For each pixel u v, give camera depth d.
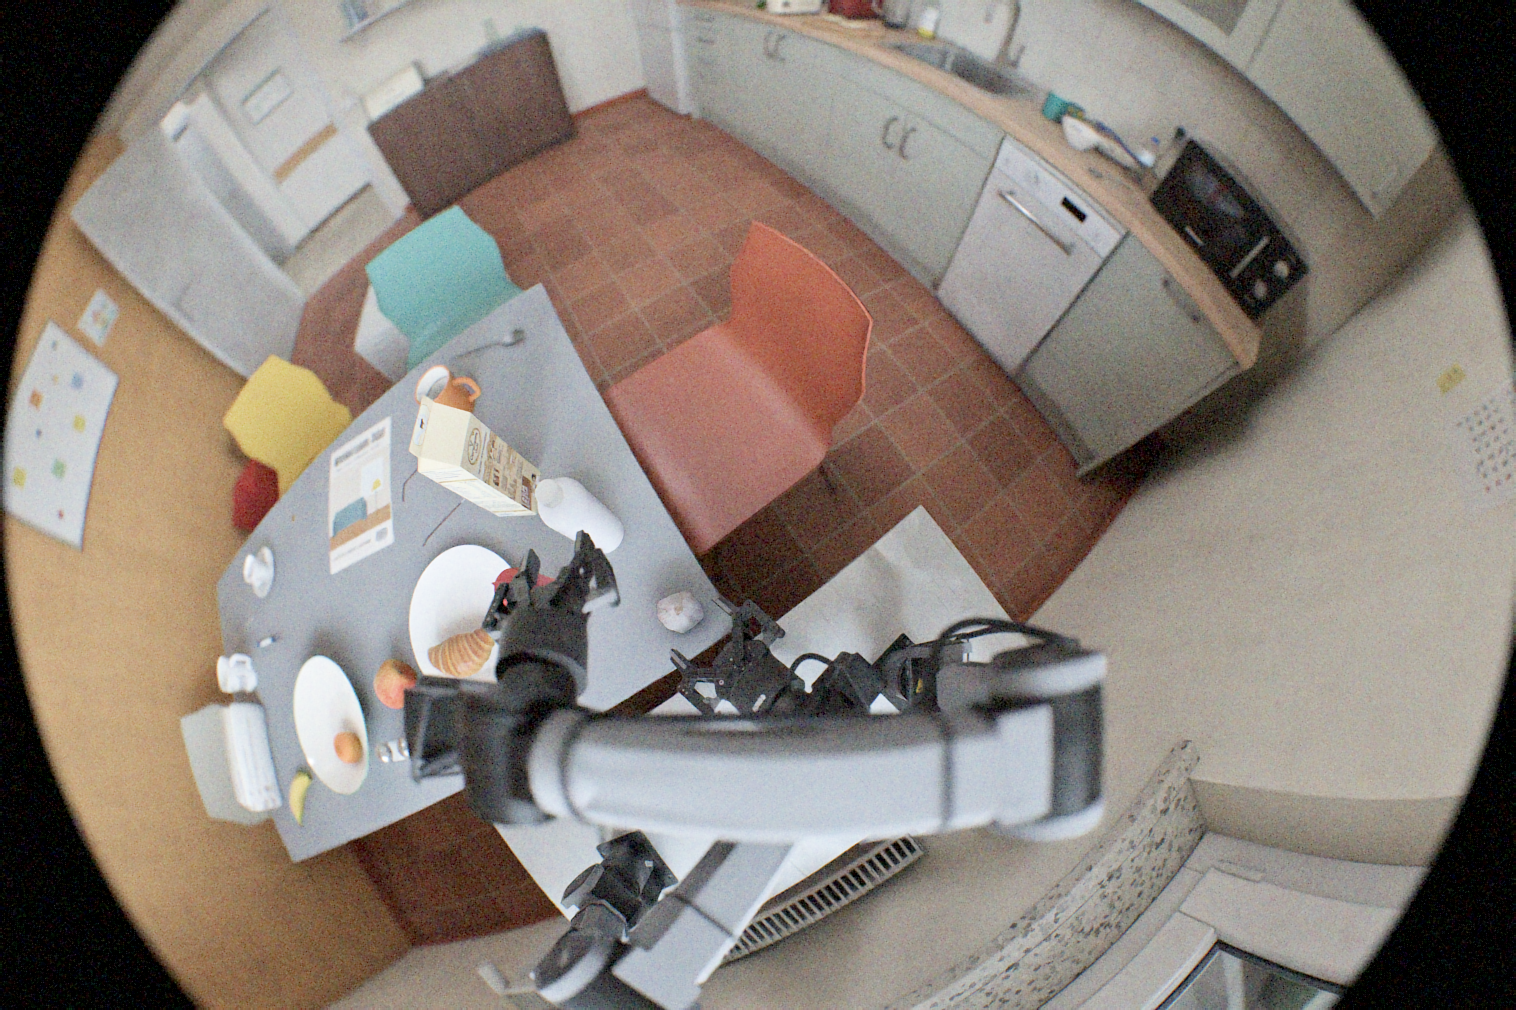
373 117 1.189
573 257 1.782
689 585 0.605
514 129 1.855
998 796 0.133
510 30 1.410
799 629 0.564
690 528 0.910
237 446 1.113
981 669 0.300
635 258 1.766
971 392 1.561
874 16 1.148
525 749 0.161
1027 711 0.146
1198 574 0.617
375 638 0.556
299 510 0.625
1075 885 0.265
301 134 1.359
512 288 1.109
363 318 1.196
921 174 1.274
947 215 1.309
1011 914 0.313
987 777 0.137
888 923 0.427
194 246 0.652
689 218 1.856
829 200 1.892
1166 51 0.468
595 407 0.692
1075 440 1.443
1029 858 0.389
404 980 0.459
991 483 1.446
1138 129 0.785
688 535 0.906
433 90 1.281
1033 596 1.319
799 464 0.955
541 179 2.043
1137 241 0.762
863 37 1.017
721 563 1.354
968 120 0.957
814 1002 0.318
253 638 0.521
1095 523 1.400
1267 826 0.156
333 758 0.451
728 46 1.487
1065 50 0.774
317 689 0.486
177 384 0.735
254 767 0.365
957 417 1.525
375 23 0.761
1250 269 0.568
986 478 1.451
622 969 0.135
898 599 0.577
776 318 0.930
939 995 0.228
